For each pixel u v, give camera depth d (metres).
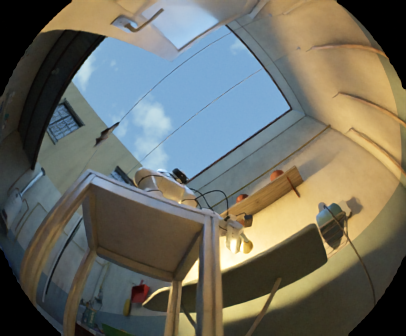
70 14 0.097
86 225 0.508
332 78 0.853
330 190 1.017
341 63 0.615
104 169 4.433
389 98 0.324
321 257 0.591
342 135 1.238
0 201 0.885
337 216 0.487
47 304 0.831
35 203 1.932
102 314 1.418
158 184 0.823
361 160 0.913
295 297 0.658
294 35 0.847
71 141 3.718
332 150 1.240
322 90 1.134
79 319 0.991
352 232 0.674
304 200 1.147
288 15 0.657
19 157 1.786
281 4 0.579
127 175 5.177
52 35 0.847
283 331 0.506
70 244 2.281
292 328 0.489
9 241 0.792
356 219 0.703
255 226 1.311
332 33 0.448
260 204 1.373
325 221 0.521
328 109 1.256
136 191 0.479
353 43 0.341
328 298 0.498
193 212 0.500
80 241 2.532
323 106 1.321
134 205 0.453
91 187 0.433
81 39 1.268
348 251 0.616
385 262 0.305
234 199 1.764
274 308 0.684
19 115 1.598
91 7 0.141
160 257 0.613
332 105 1.132
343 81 0.740
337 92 0.917
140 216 0.520
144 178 0.797
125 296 1.553
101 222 0.545
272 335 0.522
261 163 1.906
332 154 1.213
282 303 0.680
